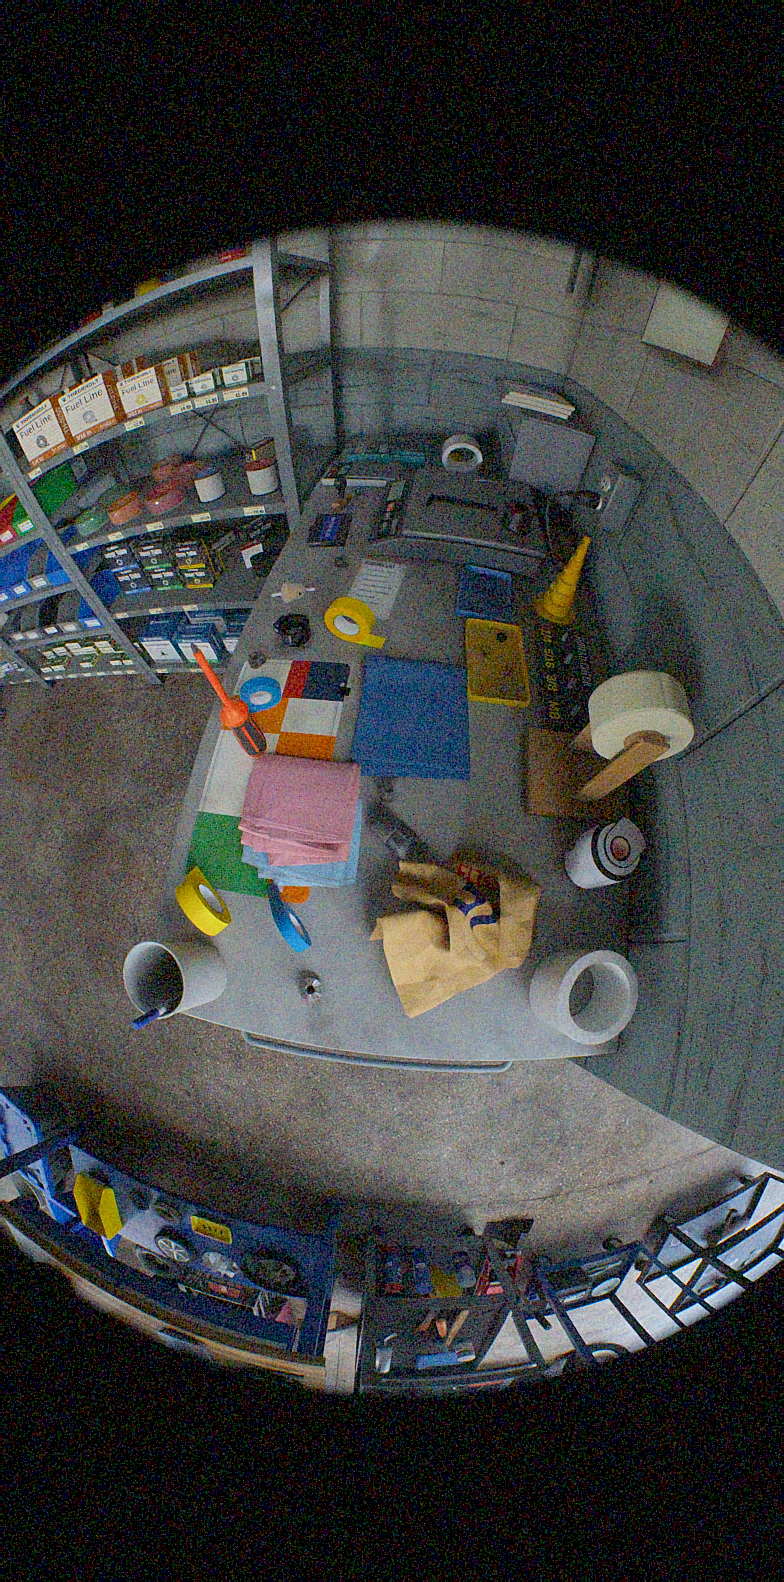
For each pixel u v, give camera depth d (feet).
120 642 4.018
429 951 1.286
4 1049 3.011
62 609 3.522
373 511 2.172
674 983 1.060
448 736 1.621
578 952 1.216
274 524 3.691
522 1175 3.254
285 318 1.299
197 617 4.436
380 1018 1.289
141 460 2.584
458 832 1.517
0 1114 2.022
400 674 1.691
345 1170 3.234
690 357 0.385
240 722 1.285
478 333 1.505
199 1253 2.024
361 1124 3.465
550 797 1.505
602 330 0.947
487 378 1.985
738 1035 0.694
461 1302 1.471
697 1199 2.793
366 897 1.424
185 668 4.686
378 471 2.239
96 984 3.679
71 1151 2.268
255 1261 2.088
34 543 2.764
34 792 4.393
